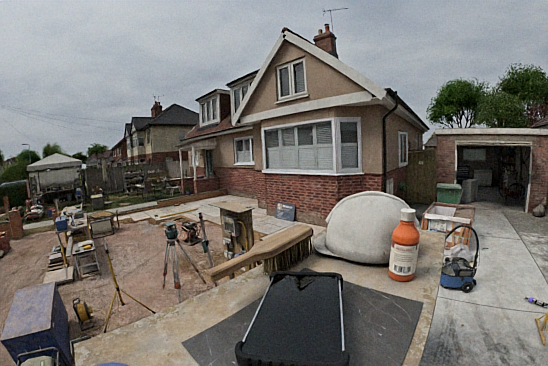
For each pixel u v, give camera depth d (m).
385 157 4.668
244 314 0.346
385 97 3.814
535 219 3.767
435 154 6.298
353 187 5.018
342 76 4.455
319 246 0.587
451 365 1.279
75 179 11.130
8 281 2.179
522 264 2.315
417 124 8.038
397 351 0.231
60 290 2.438
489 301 1.886
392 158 5.388
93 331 1.824
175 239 2.694
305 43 4.784
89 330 1.810
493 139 4.946
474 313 1.800
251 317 0.338
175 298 2.729
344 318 0.319
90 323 1.945
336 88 4.601
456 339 1.549
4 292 1.868
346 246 0.506
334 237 0.540
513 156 6.913
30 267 2.854
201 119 12.127
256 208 7.596
